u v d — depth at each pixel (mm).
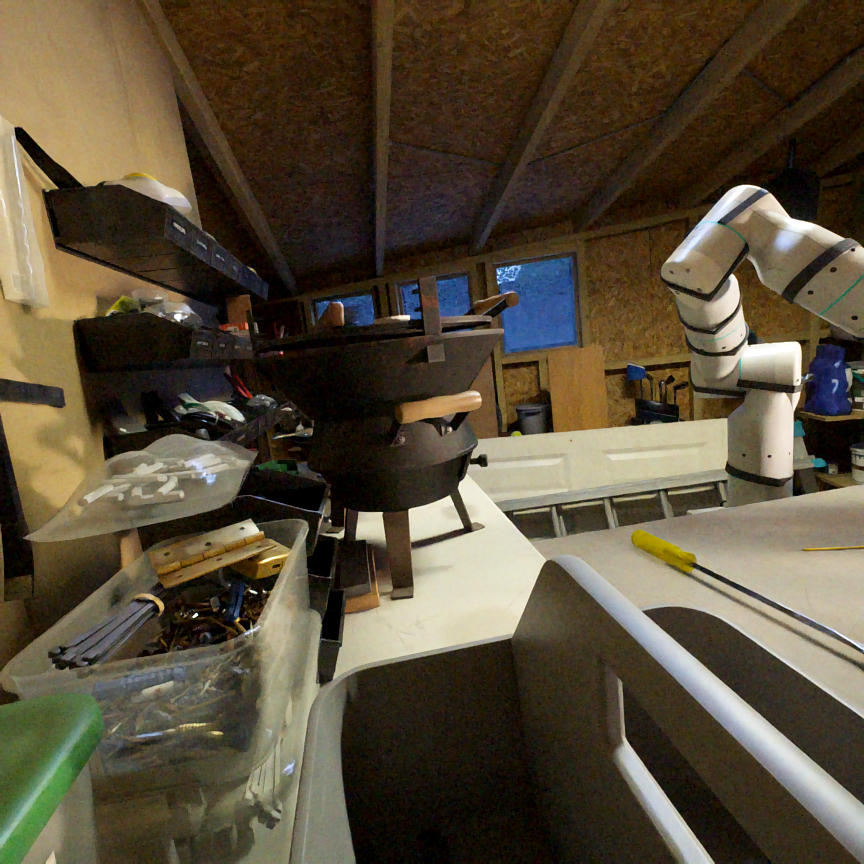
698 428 2390
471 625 505
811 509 726
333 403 557
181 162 1237
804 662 416
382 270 2978
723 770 106
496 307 691
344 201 2270
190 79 1364
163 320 681
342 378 522
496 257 2905
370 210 2394
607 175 2389
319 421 623
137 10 1083
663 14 1450
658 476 2409
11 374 536
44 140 661
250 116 1625
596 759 180
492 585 584
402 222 2576
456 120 1801
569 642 190
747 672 266
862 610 476
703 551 637
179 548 335
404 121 1764
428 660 284
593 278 2900
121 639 260
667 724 127
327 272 3136
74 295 679
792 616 460
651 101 1857
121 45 966
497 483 2577
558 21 1420
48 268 629
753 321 2794
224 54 1366
